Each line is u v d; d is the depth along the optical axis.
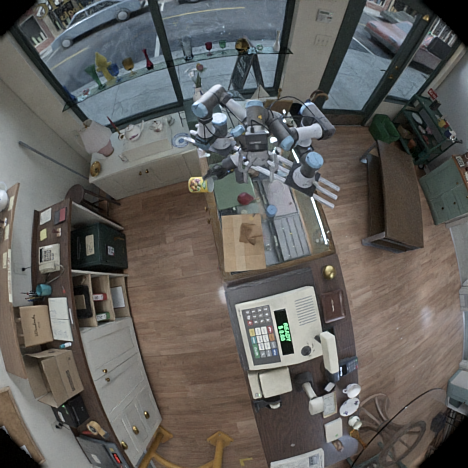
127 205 2.074
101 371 0.989
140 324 1.762
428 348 1.497
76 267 1.414
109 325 1.297
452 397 1.012
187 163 1.807
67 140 1.500
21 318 0.690
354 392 0.746
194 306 1.802
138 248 1.952
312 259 0.974
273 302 0.759
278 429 0.739
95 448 0.619
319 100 1.817
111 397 0.953
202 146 0.953
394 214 1.507
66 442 0.545
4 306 0.565
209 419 1.488
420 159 1.794
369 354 1.588
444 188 1.590
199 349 1.698
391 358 1.541
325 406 0.757
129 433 0.883
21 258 0.893
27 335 0.689
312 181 0.995
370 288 1.772
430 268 1.767
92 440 0.661
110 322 1.368
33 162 1.069
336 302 0.910
